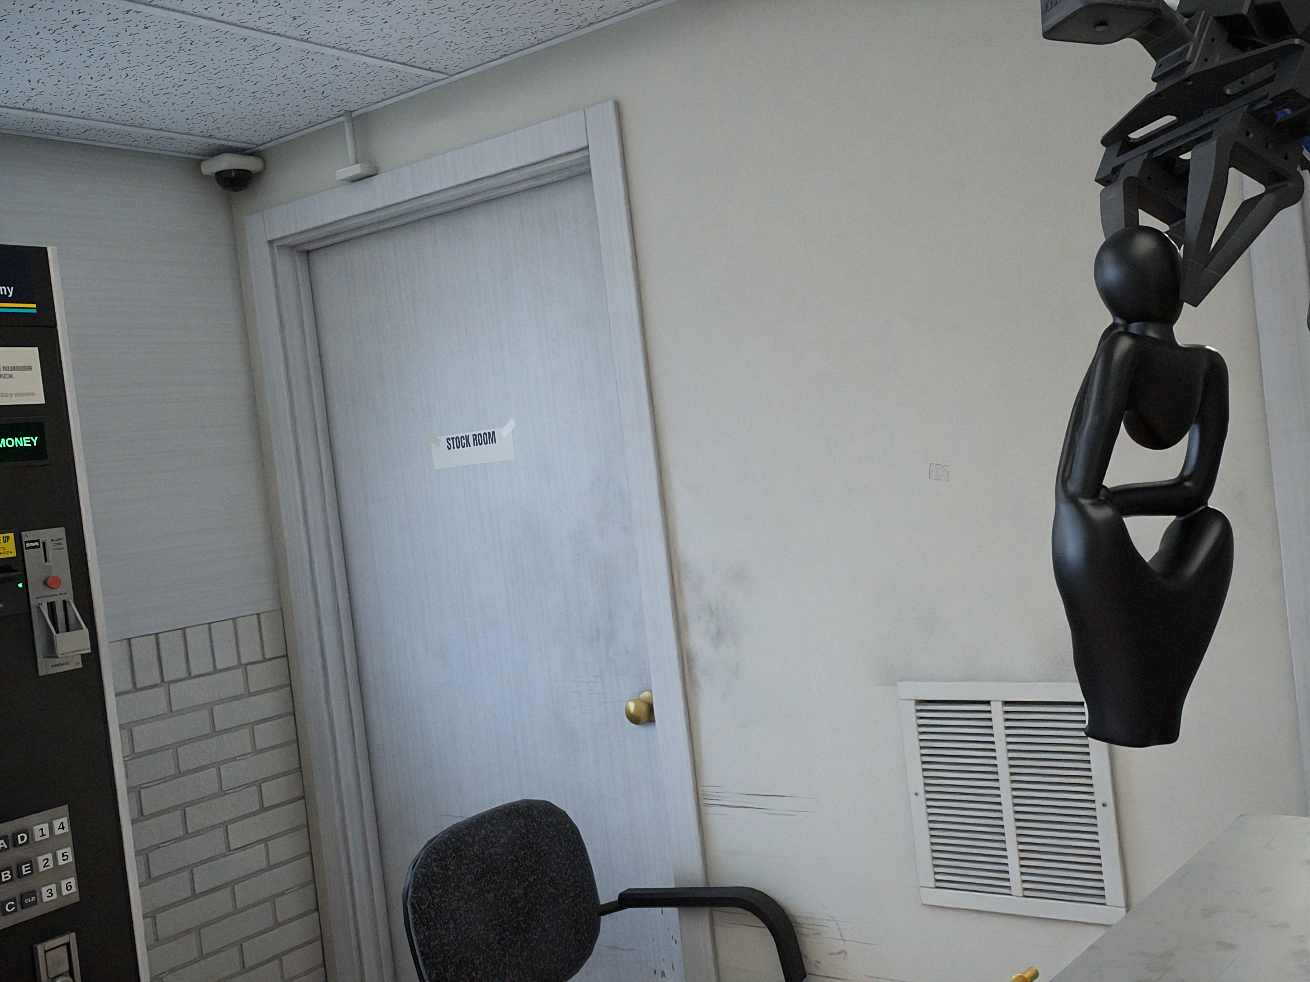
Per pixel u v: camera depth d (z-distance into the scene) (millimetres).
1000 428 2153
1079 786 2120
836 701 2372
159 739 2950
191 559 3044
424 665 3081
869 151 2242
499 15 2410
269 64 2537
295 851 3214
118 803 1860
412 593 3083
